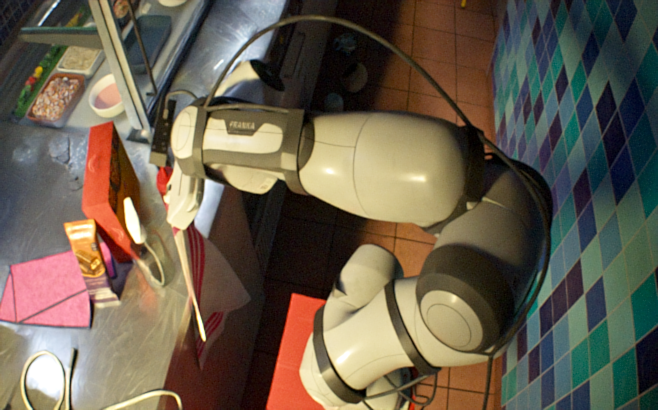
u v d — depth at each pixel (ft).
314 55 7.593
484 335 1.294
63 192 3.773
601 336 3.298
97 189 2.946
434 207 1.446
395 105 8.522
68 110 4.493
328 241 7.017
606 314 3.279
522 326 5.254
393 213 1.555
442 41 9.582
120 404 2.862
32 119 4.386
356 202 1.627
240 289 4.074
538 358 4.576
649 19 2.890
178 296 3.324
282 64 5.457
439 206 1.442
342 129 1.626
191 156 1.920
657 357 2.436
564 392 3.784
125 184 3.390
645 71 2.981
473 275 1.280
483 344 1.319
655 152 2.799
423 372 1.865
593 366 3.336
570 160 4.455
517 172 1.398
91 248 3.018
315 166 1.639
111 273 3.383
